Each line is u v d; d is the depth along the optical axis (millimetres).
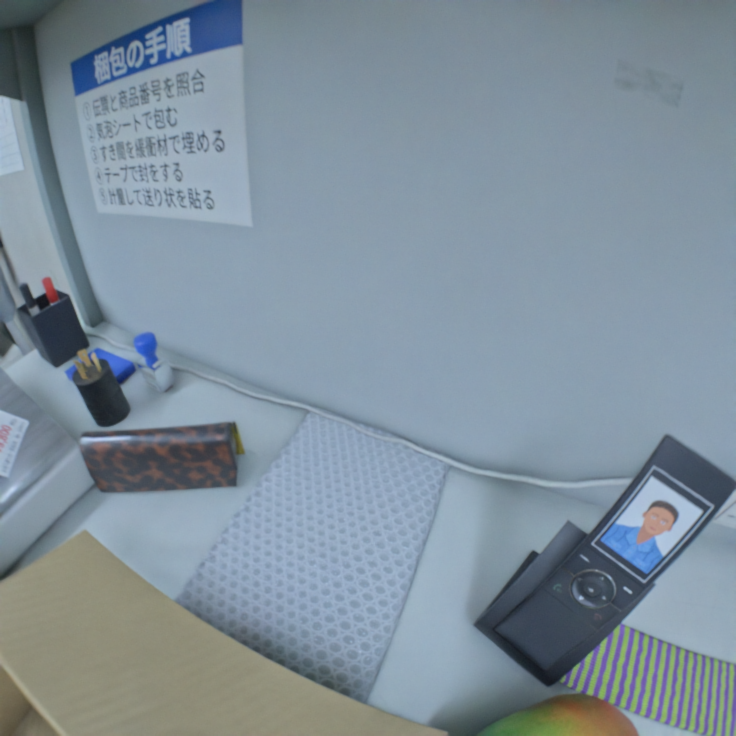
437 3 156
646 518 154
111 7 219
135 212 372
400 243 267
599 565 170
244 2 191
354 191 257
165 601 166
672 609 225
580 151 176
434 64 181
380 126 220
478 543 300
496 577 273
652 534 151
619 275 206
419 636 234
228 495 329
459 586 268
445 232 247
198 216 334
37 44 273
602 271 211
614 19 122
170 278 412
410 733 121
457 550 295
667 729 145
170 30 221
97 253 461
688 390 220
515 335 268
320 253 302
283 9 187
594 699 145
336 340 352
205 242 352
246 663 145
